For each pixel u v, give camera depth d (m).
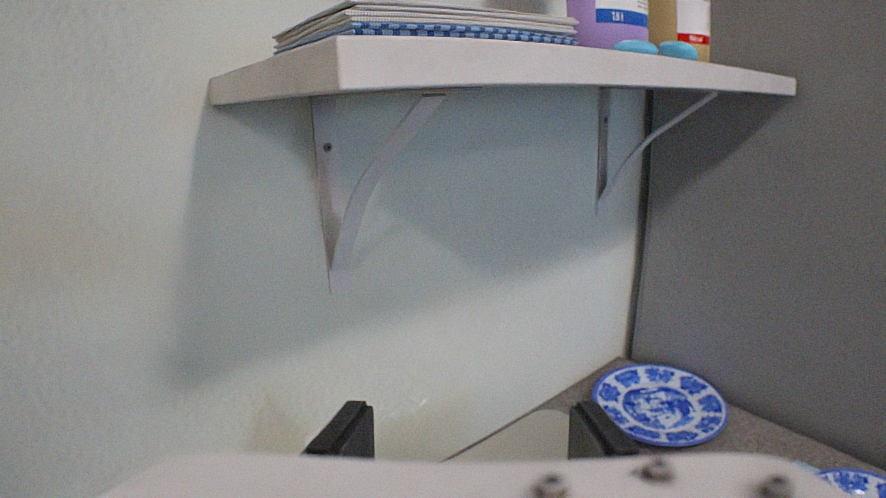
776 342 0.613
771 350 0.621
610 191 0.692
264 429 0.460
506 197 0.584
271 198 0.415
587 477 0.056
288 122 0.408
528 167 0.595
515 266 0.622
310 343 0.471
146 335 0.373
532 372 0.700
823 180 0.521
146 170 0.347
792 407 0.602
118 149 0.331
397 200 0.493
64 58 0.291
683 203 0.700
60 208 0.313
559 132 0.615
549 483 0.051
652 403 0.693
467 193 0.546
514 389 0.684
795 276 0.576
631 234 0.779
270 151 0.405
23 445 0.321
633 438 0.613
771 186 0.582
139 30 0.318
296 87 0.213
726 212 0.645
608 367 0.813
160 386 0.389
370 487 0.055
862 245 0.493
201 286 0.394
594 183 0.685
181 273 0.382
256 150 0.397
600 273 0.747
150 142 0.344
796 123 0.534
